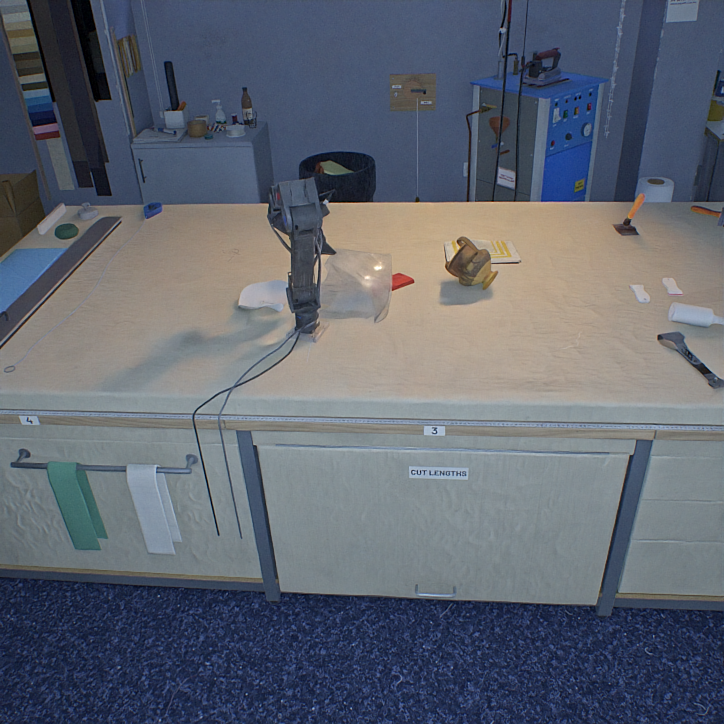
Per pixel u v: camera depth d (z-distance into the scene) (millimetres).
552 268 2225
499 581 2017
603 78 3495
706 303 2004
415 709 1895
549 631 2079
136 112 3972
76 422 1779
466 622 2118
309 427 1720
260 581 2140
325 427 1715
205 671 2015
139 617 2178
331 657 2038
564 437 1668
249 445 1841
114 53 3679
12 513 2073
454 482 1826
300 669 2010
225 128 3998
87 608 2213
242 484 1921
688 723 1825
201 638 2108
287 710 1907
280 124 4160
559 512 1849
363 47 3885
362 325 1977
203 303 2125
